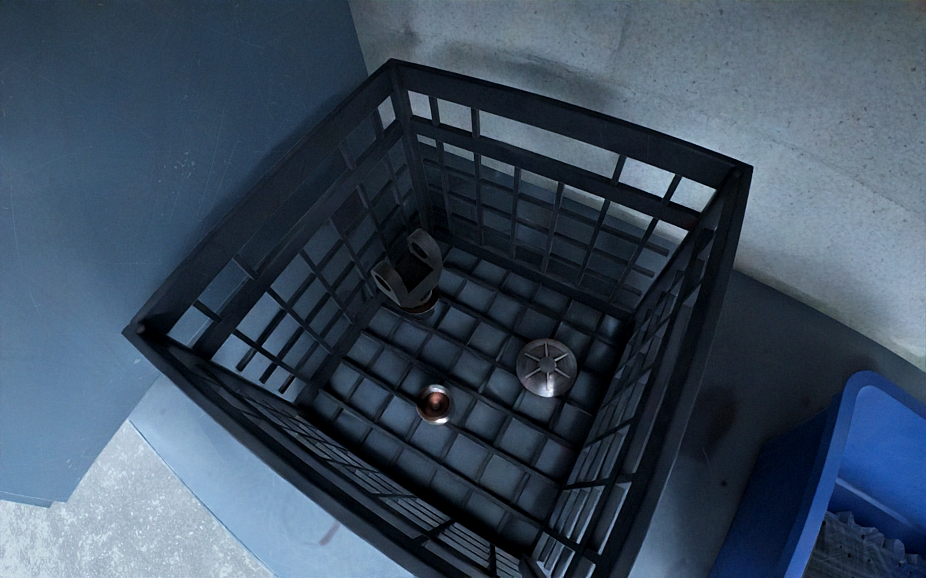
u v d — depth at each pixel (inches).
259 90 12.60
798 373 17.61
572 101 19.90
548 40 17.84
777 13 11.44
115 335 11.83
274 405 16.01
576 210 23.57
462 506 16.26
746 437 16.56
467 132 15.13
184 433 19.05
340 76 15.32
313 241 24.24
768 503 12.80
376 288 20.81
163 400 20.02
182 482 17.83
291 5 11.94
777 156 15.70
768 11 11.59
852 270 17.15
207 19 9.93
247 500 17.28
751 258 20.90
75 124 8.28
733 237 9.03
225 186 13.25
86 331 10.84
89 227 9.77
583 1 15.43
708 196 19.59
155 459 26.94
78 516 24.90
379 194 17.11
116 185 9.98
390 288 16.07
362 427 18.56
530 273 20.86
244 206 11.05
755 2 11.64
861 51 10.33
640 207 13.32
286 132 14.43
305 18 12.65
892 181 12.77
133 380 13.11
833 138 13.44
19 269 8.37
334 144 13.18
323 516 16.75
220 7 10.05
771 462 14.37
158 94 9.85
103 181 9.60
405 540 7.07
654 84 16.67
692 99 16.17
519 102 12.47
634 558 6.18
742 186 9.76
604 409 16.09
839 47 10.81
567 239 17.10
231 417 8.04
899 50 9.31
